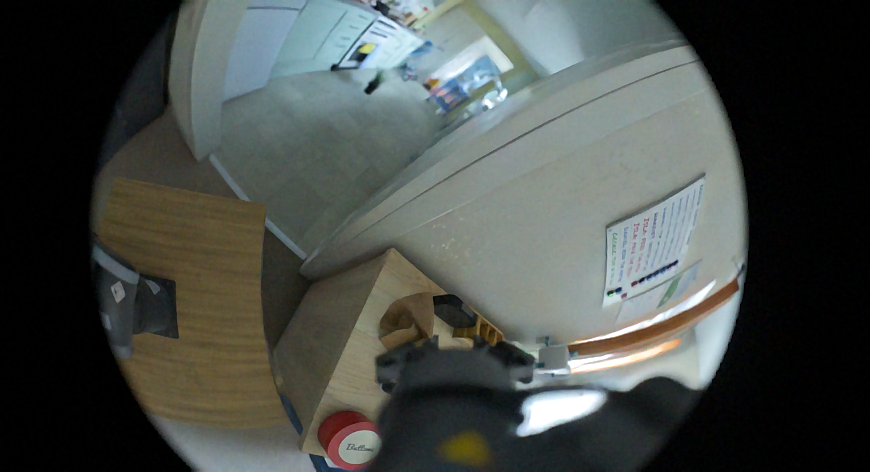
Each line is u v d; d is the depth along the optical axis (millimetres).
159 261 78
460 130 347
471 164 252
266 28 388
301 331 498
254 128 824
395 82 2662
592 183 209
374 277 386
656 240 187
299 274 861
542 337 654
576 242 292
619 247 247
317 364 290
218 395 78
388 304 369
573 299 415
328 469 154
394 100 2338
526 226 310
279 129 975
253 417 97
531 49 1866
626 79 77
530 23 1169
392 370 124
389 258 415
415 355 167
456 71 4705
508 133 204
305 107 1186
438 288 497
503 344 152
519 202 283
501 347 147
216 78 277
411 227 375
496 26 2118
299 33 678
